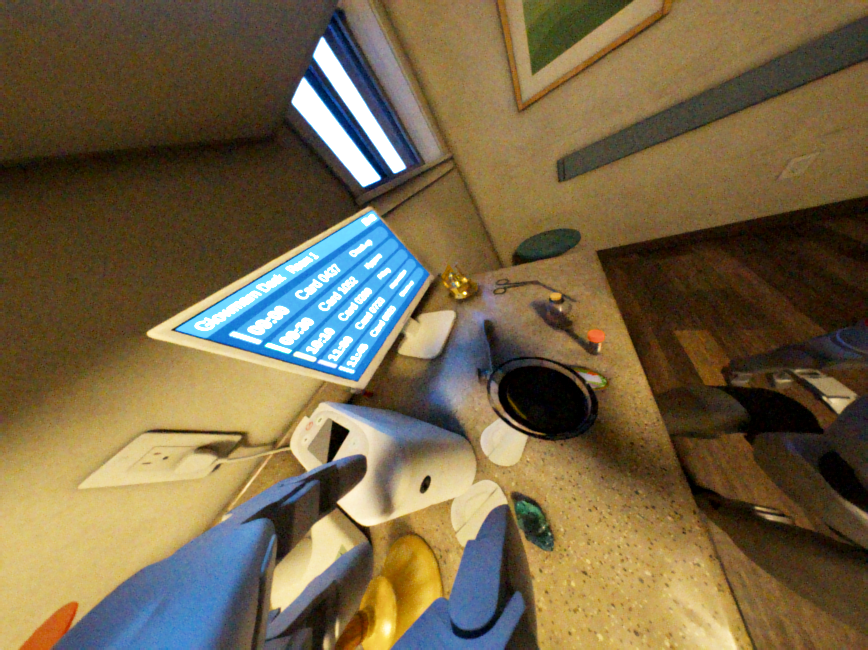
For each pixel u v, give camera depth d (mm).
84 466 217
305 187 444
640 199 1121
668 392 384
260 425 339
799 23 608
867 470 158
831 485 199
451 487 199
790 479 225
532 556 178
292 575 217
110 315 238
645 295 1132
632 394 229
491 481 230
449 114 996
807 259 896
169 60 197
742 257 1036
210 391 297
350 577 94
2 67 146
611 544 164
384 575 183
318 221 460
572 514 185
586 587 155
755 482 561
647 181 1041
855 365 253
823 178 880
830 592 206
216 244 318
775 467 237
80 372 220
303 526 81
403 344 507
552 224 1381
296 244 416
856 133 757
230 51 220
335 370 302
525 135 997
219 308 207
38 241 209
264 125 352
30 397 199
